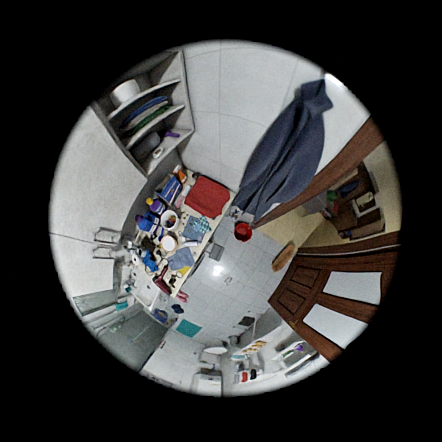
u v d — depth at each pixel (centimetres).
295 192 47.6
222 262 169.8
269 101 17.1
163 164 75.1
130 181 29.9
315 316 40.6
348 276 33.2
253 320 139.5
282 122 17.9
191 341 108.4
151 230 80.4
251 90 14.7
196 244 84.8
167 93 15.8
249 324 136.6
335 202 148.1
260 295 156.5
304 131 17.7
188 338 116.5
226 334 129.5
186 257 84.4
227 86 15.0
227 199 91.4
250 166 39.0
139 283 87.0
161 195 73.3
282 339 51.0
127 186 29.4
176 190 89.2
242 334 128.2
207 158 72.6
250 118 29.5
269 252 174.8
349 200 106.7
